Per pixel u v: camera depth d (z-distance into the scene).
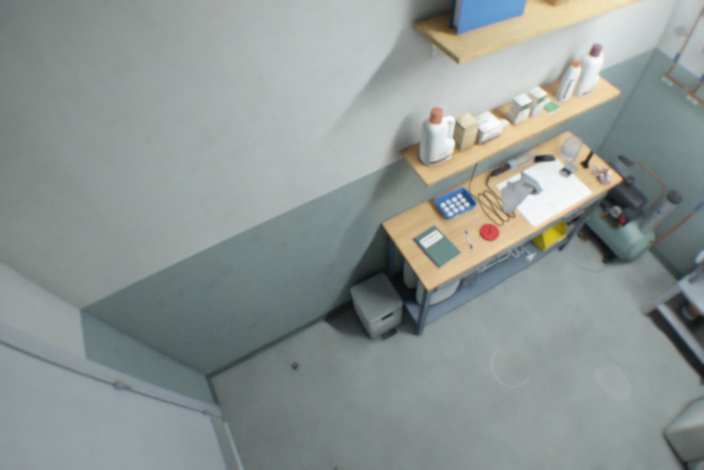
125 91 0.897
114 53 0.818
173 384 1.901
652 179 2.474
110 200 1.110
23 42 0.692
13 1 0.620
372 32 1.123
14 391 0.876
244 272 1.754
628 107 2.409
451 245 1.914
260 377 2.468
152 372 1.741
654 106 2.229
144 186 1.137
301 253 1.870
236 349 2.349
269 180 1.385
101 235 1.188
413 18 1.152
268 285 1.949
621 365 2.325
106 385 1.331
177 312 1.732
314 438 2.250
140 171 1.091
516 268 2.563
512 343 2.471
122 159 1.032
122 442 1.246
